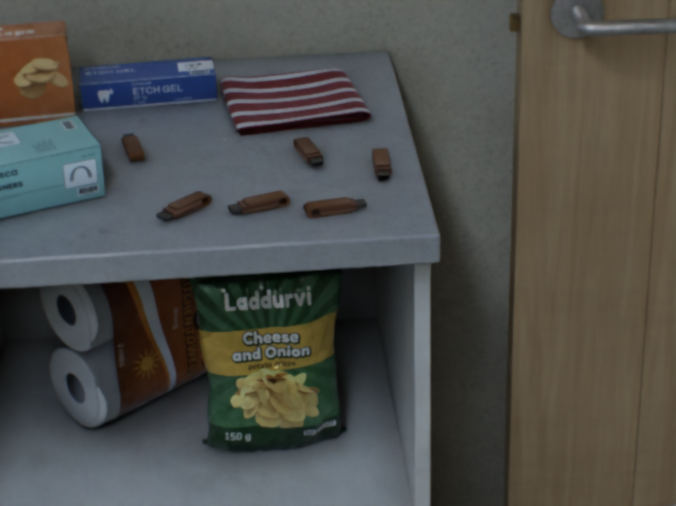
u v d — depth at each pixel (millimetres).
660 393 2261
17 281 1695
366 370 2223
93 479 2021
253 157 1884
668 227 2138
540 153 2079
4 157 1751
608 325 2205
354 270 2306
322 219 1744
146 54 2145
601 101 2048
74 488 2006
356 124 1957
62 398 2130
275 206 1768
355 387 2187
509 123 2233
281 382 2004
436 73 2189
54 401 2175
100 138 1940
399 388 2043
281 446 2058
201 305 1971
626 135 2072
